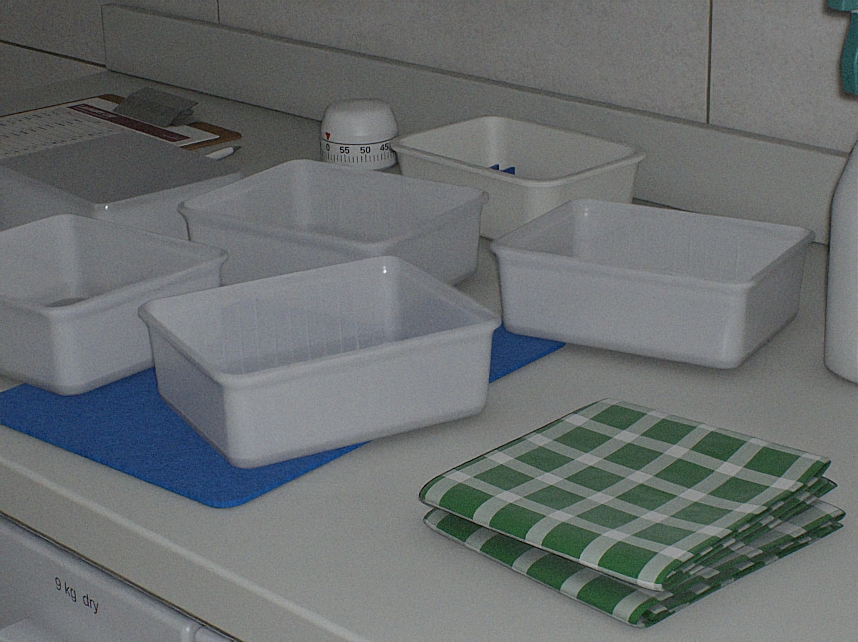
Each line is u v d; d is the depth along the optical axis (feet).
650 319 4.168
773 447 3.283
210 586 3.158
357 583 3.071
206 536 3.238
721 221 4.812
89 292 4.415
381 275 4.481
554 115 5.126
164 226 4.876
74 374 3.901
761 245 4.627
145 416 3.689
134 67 6.435
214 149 5.561
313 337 4.069
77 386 3.840
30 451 3.583
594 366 3.919
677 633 2.899
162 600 3.553
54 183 5.268
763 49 4.663
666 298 4.291
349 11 5.693
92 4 6.626
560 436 3.390
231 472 3.441
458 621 2.949
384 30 5.607
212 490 3.373
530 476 3.236
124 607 3.643
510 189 4.564
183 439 3.583
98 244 4.750
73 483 3.447
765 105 4.704
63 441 3.586
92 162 5.411
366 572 3.105
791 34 4.592
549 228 4.563
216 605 3.160
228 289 4.413
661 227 4.776
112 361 3.964
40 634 3.869
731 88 4.764
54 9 6.801
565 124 5.107
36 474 3.490
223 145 5.601
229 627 3.150
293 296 4.314
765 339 4.040
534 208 4.538
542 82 5.215
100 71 6.701
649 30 4.901
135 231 4.842
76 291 4.424
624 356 3.967
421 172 4.790
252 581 3.086
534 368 3.916
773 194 4.678
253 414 3.687
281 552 3.178
